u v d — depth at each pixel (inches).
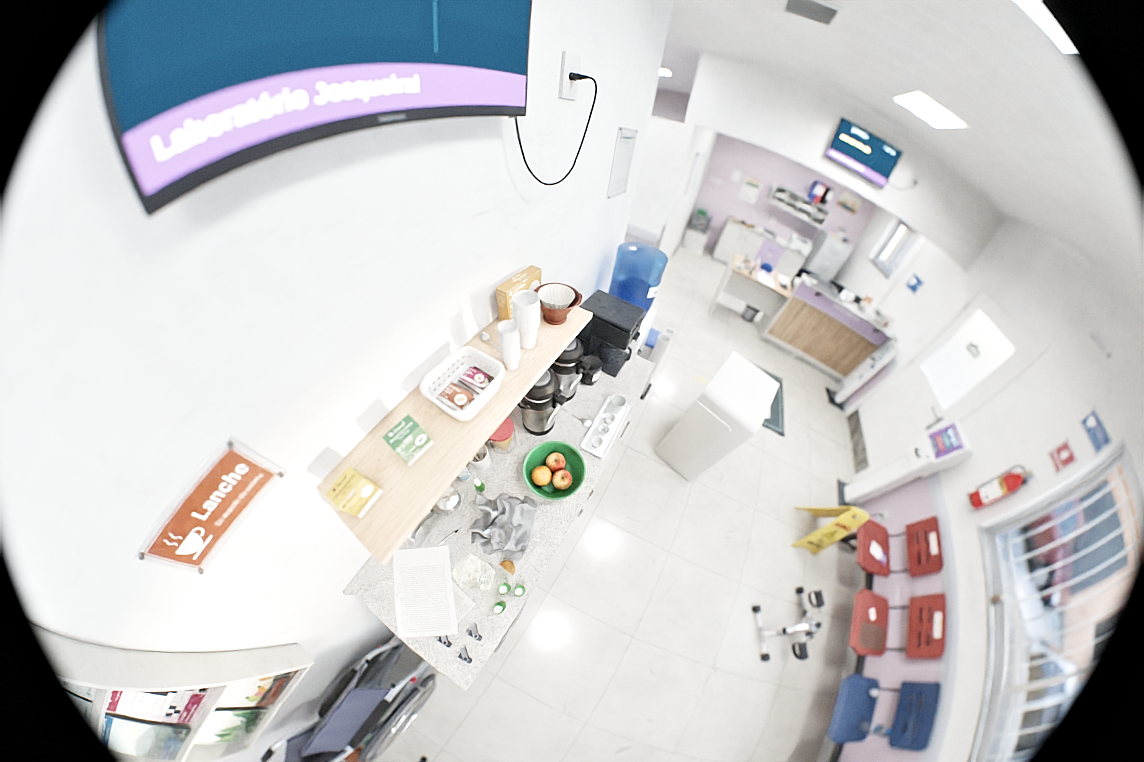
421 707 31.57
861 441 82.71
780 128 59.03
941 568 27.63
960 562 23.99
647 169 92.60
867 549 46.12
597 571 58.66
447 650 22.62
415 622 24.02
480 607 26.77
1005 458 21.96
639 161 47.21
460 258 22.44
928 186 39.61
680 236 176.76
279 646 13.40
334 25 4.21
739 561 60.71
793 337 113.97
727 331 127.14
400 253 16.81
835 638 42.63
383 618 23.37
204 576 7.46
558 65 17.81
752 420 50.68
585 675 42.30
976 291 38.64
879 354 81.95
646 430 86.53
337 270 13.15
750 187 147.16
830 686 33.41
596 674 42.55
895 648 26.07
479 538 30.92
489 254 25.59
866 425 83.18
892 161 42.73
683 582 57.40
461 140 15.74
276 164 7.15
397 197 14.30
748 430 50.70
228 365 8.80
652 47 27.16
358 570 24.66
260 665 9.40
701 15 32.30
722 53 50.28
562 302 32.43
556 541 33.45
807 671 38.11
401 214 15.26
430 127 13.17
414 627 23.59
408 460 19.14
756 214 157.19
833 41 20.79
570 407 47.71
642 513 69.18
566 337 30.93
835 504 71.32
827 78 36.63
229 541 9.71
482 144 17.49
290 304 11.24
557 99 20.70
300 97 5.38
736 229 159.76
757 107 58.19
